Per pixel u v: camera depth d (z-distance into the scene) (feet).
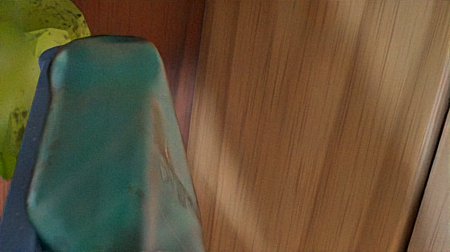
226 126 1.373
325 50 1.138
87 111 0.305
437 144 1.033
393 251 1.109
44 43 1.035
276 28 1.216
